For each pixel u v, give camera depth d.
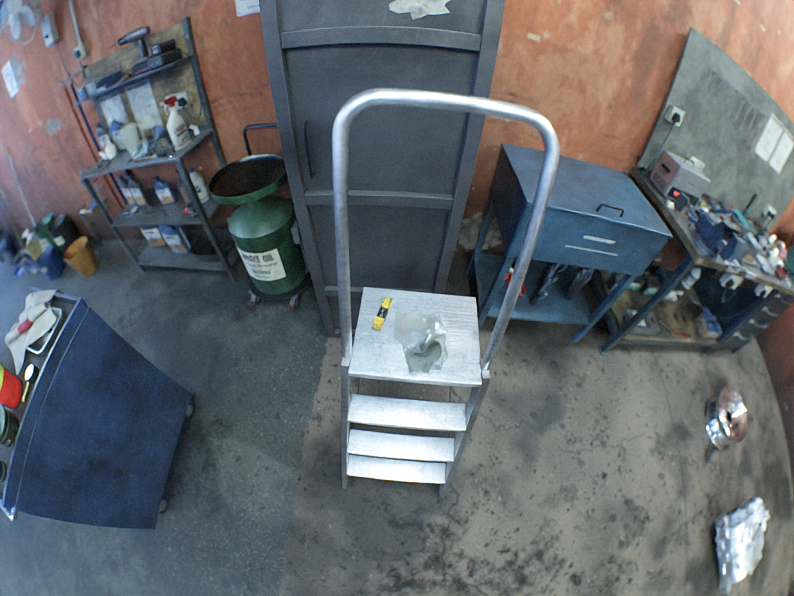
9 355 0.490
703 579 0.567
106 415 0.701
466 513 1.075
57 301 0.636
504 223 1.159
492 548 0.970
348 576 0.905
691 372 1.420
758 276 0.772
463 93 0.653
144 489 0.823
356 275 1.233
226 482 1.110
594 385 1.424
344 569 0.923
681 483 0.997
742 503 0.762
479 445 1.263
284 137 0.733
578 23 0.770
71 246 1.730
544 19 0.802
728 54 0.518
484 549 0.970
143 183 1.625
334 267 1.198
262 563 0.905
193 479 1.094
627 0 0.601
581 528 0.974
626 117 1.033
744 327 1.164
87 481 0.556
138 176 1.576
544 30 0.840
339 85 0.648
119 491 0.689
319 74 0.623
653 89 0.871
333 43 0.541
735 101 0.657
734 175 0.963
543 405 1.371
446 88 0.646
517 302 1.526
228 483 1.109
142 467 0.839
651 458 1.127
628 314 1.443
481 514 1.068
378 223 1.015
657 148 1.062
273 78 0.599
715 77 0.636
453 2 0.470
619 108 1.011
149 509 0.822
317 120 0.725
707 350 1.454
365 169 0.850
